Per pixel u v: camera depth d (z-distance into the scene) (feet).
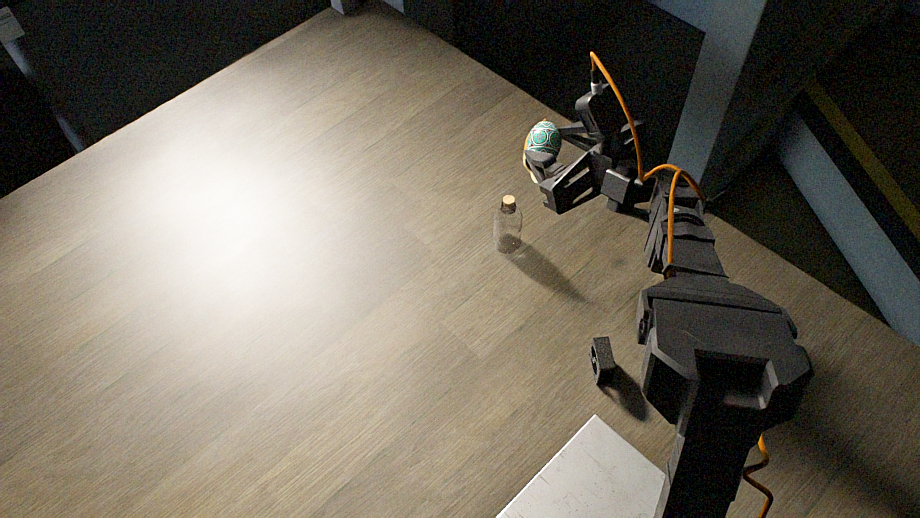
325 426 2.860
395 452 2.789
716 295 1.666
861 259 5.541
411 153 3.687
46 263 3.366
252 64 4.125
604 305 3.134
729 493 1.527
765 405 1.388
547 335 3.059
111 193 3.600
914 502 2.617
